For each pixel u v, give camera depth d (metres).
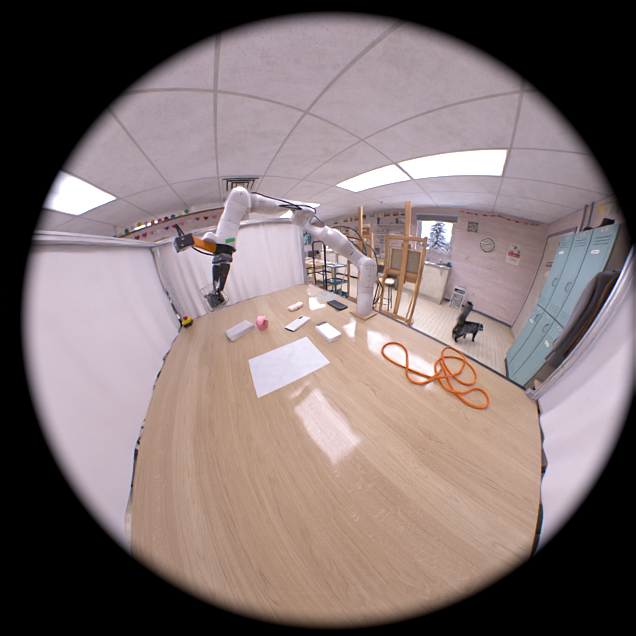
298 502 0.153
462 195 1.282
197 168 0.612
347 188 1.960
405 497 0.145
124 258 0.251
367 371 0.482
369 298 0.757
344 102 0.306
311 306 0.973
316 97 0.265
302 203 0.483
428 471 0.181
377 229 3.803
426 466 0.193
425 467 0.192
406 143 0.633
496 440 0.172
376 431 0.298
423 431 0.272
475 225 1.759
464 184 0.973
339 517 0.127
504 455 0.129
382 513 0.125
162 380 0.369
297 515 0.128
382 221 3.544
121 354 0.206
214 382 0.419
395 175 1.302
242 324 0.743
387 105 0.290
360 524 0.111
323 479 0.201
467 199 1.338
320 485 0.189
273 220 0.986
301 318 0.804
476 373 0.389
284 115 0.380
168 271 0.644
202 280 0.863
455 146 0.459
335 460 0.241
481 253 1.905
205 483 0.139
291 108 0.330
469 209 1.693
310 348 0.602
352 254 0.674
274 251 1.157
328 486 0.187
